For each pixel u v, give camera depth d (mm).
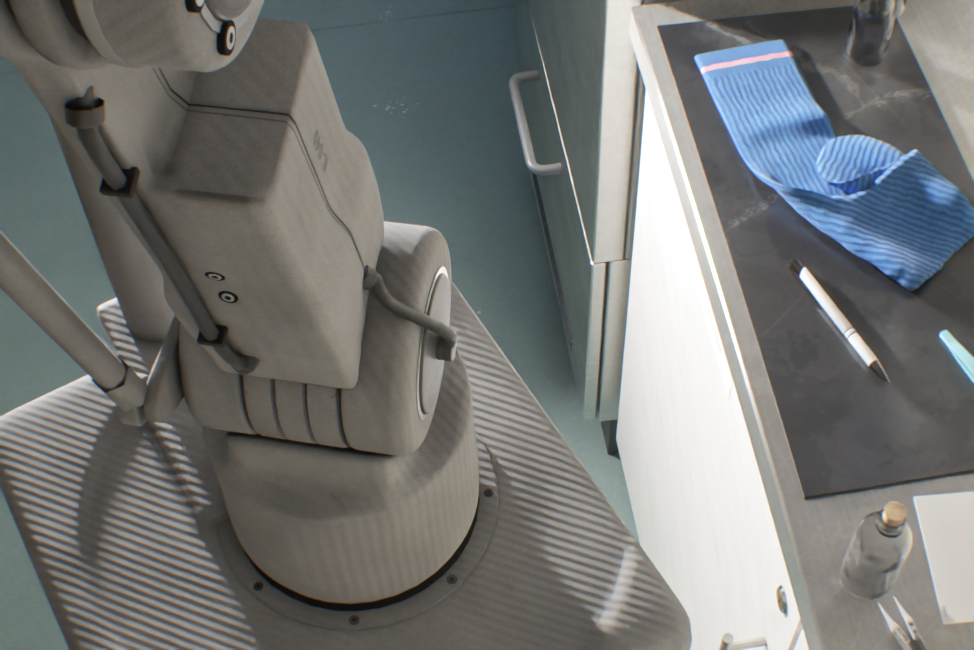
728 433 1293
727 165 1247
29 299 546
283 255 536
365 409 682
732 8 1373
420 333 688
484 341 949
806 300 1158
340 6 2725
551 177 2028
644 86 1508
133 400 667
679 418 1521
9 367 2244
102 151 454
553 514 869
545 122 2012
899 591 1005
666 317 1521
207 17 381
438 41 2657
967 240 1186
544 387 2195
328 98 561
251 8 418
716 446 1352
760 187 1231
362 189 619
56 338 586
